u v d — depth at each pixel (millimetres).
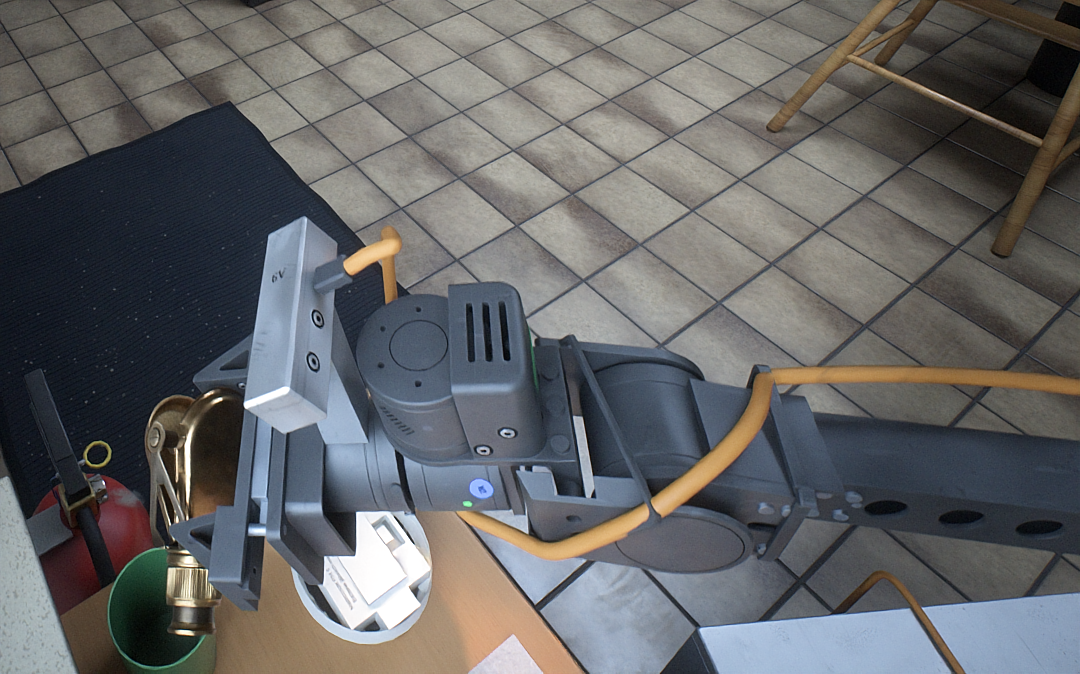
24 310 1810
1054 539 317
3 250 1960
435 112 2335
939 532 329
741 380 1604
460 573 615
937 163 2080
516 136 2234
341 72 2516
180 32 2744
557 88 2404
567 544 329
